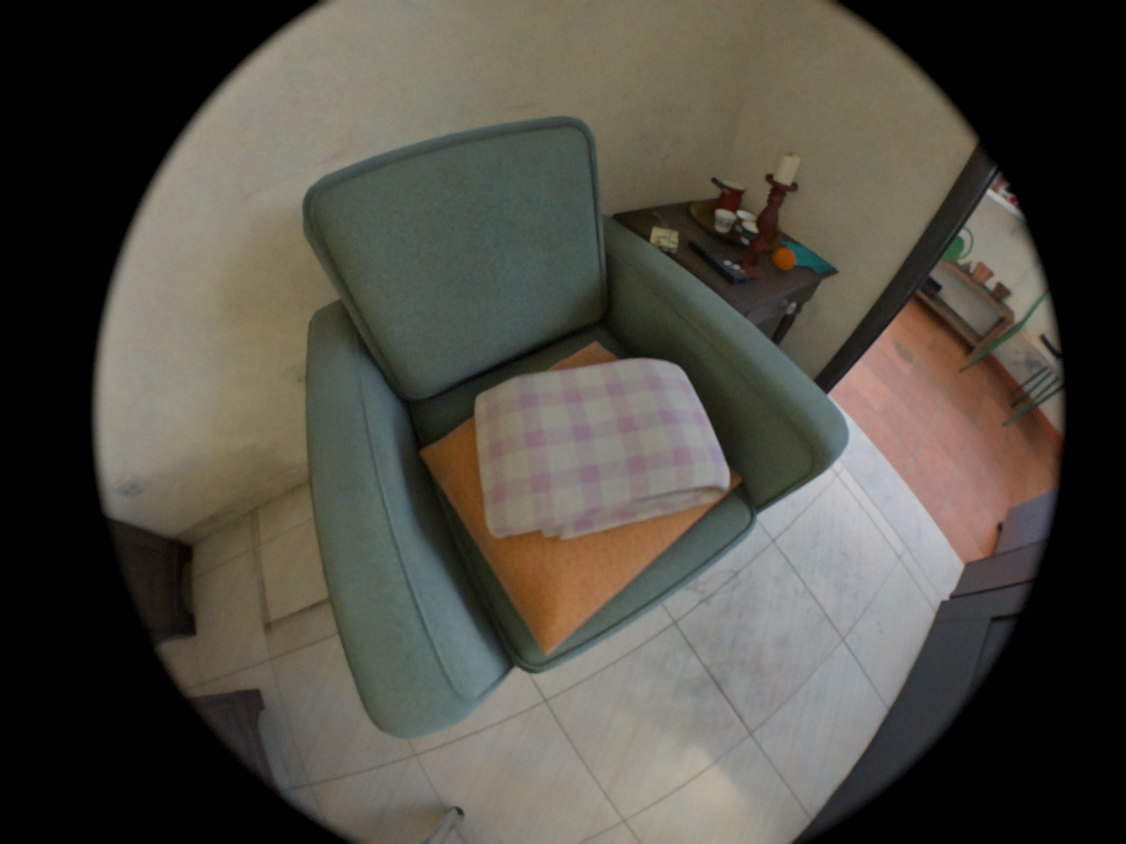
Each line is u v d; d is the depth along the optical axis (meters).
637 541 0.399
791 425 0.422
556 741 0.596
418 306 0.469
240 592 0.718
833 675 0.634
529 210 0.463
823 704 0.593
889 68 0.339
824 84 0.485
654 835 0.440
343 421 0.406
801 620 0.737
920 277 0.553
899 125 0.404
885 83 0.369
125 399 0.389
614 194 0.812
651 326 0.617
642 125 0.669
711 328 0.513
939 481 0.941
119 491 0.465
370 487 0.361
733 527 0.503
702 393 0.559
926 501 0.901
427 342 0.514
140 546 0.538
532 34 0.403
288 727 0.521
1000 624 0.411
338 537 0.319
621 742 0.594
